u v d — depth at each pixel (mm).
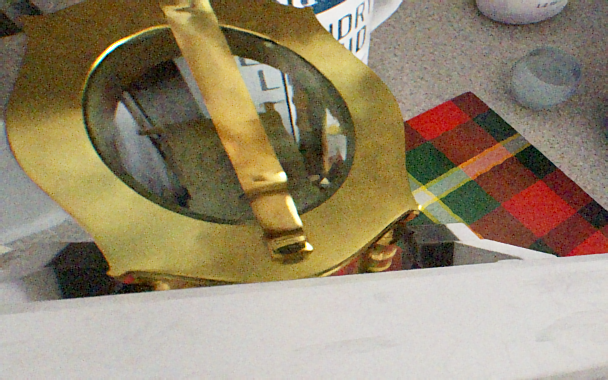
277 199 87
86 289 95
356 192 108
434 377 58
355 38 342
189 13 75
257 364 57
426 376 58
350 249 103
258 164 77
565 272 90
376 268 157
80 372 53
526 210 477
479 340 66
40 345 56
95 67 102
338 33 317
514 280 85
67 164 92
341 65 121
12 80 369
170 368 55
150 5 111
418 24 510
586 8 601
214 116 76
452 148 473
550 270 90
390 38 493
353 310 70
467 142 481
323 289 75
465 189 463
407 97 476
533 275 87
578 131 532
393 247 139
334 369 57
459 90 499
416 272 85
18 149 91
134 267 89
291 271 97
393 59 485
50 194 89
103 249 88
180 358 57
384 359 60
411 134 463
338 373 57
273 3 122
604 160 531
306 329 65
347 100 117
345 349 61
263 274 95
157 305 67
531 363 62
